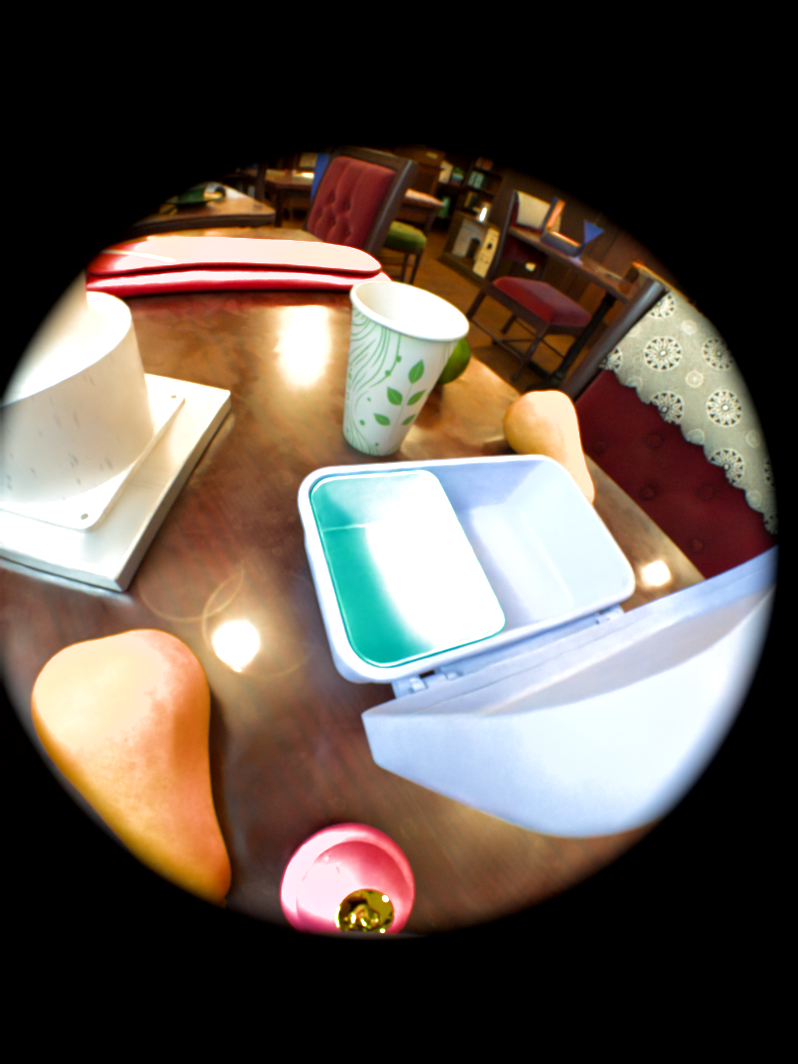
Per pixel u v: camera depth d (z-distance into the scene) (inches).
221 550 8.22
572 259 52.52
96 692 3.89
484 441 13.30
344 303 17.37
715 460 17.02
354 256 18.74
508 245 62.26
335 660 6.98
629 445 20.54
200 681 5.17
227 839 5.25
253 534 8.67
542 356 85.76
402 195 31.46
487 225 97.86
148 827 3.88
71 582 6.88
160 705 4.32
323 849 4.89
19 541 6.35
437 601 8.60
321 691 7.05
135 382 7.11
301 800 5.89
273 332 14.16
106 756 3.75
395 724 3.27
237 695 6.62
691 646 4.24
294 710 6.73
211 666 6.79
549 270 98.61
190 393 9.96
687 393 17.30
